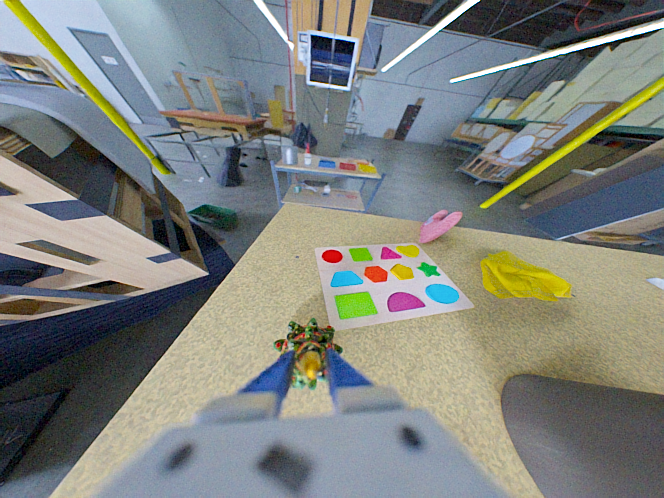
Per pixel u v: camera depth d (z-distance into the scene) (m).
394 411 0.051
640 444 0.106
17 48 3.717
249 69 7.480
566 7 4.933
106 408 0.641
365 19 1.240
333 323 0.234
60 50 1.337
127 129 1.851
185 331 0.211
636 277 0.410
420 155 6.270
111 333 0.727
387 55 6.962
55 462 0.541
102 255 0.393
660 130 3.332
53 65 3.937
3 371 0.540
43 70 3.817
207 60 5.936
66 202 0.282
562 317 0.292
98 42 3.611
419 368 0.208
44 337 0.547
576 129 3.198
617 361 0.242
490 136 4.562
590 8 4.934
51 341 0.573
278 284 0.280
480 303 0.296
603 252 0.490
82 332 0.632
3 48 3.724
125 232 0.374
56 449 0.560
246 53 7.045
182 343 0.200
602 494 0.110
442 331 0.248
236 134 2.351
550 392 0.164
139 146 2.009
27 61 3.802
